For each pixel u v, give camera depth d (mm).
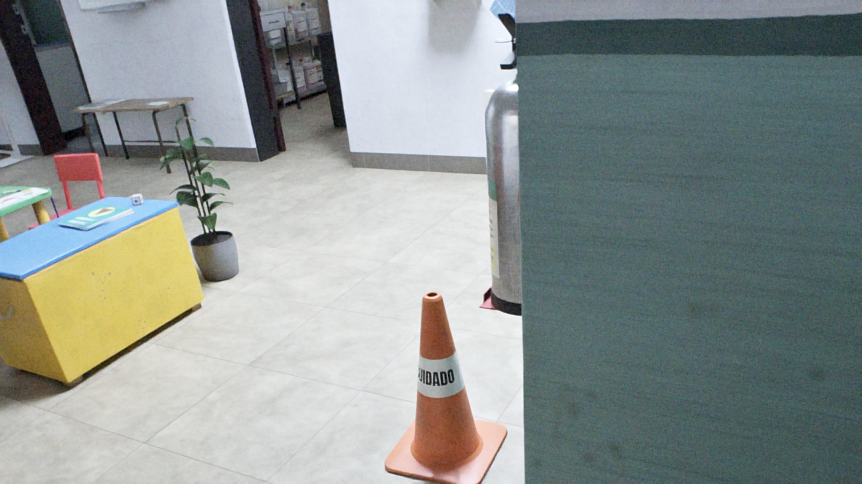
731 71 766
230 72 4373
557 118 891
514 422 1882
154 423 2051
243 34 4285
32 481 1864
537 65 866
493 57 3538
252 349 2390
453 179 3891
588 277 990
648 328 988
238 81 4385
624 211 914
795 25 712
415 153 4054
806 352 896
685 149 836
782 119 766
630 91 831
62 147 5836
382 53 3816
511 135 1152
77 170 3045
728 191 838
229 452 1892
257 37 4423
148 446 1953
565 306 1033
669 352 992
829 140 754
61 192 4560
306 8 6417
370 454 1823
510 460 1746
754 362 939
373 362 2234
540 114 898
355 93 4031
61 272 2148
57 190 4622
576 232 962
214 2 4143
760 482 1035
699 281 916
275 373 2235
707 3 740
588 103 862
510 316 2416
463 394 1677
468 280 2710
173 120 4825
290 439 1916
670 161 852
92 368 2384
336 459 1819
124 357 2430
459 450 1715
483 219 3286
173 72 4591
